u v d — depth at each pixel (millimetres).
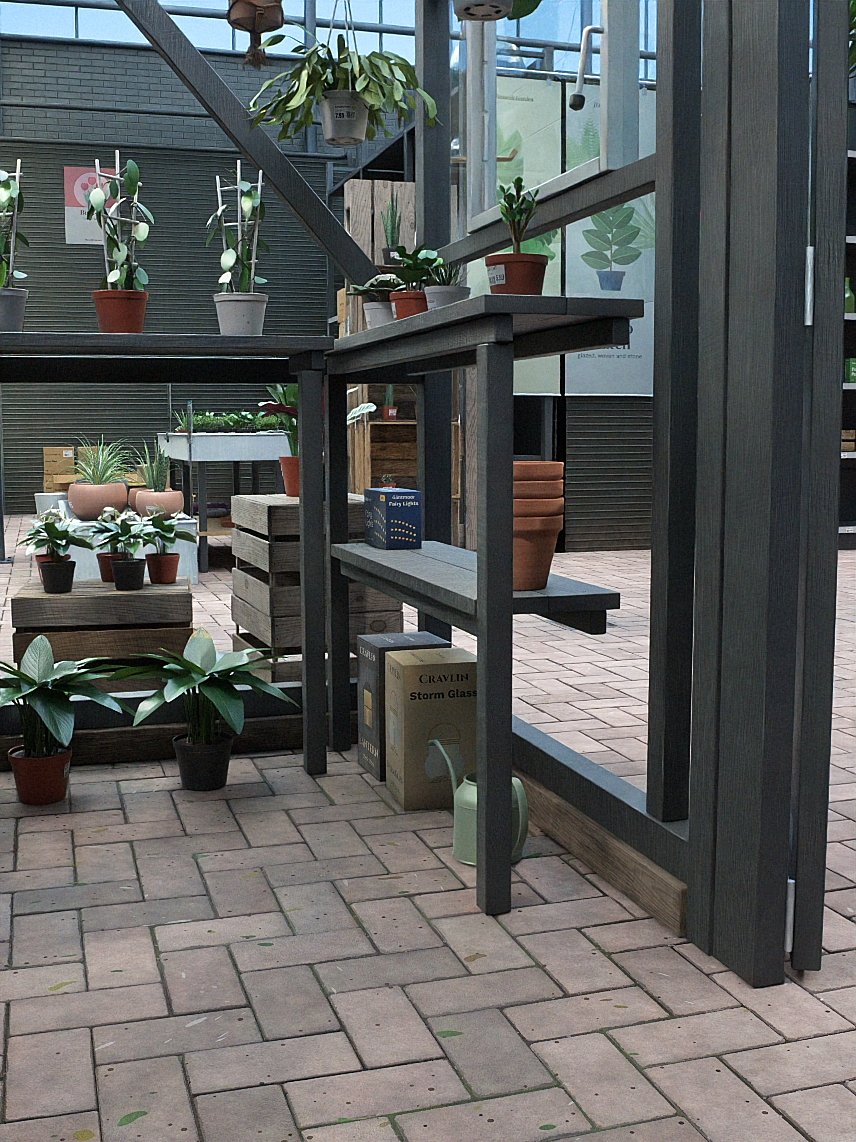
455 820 2195
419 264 2541
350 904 2001
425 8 2891
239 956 1794
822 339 1589
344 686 2935
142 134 11478
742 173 1627
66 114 11256
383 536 2736
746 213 1623
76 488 6135
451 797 2507
